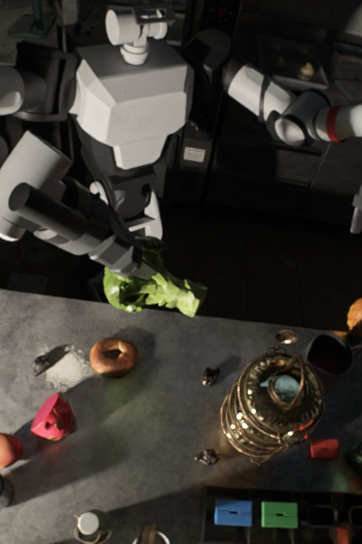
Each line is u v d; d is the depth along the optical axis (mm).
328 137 856
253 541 738
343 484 822
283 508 683
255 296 2190
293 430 674
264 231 2474
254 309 2142
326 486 817
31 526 710
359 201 806
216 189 2263
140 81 832
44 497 743
